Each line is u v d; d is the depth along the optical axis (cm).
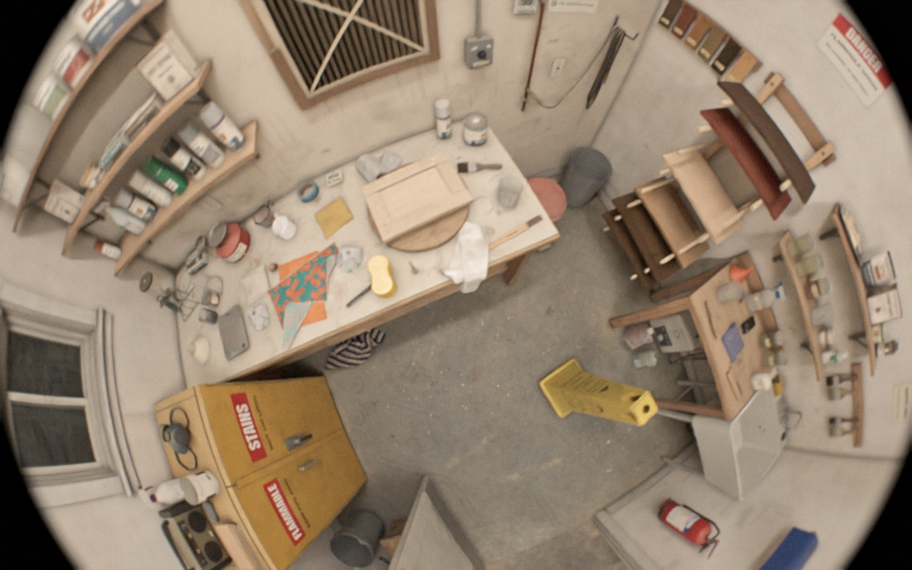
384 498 153.5
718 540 55.5
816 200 46.5
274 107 72.3
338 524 143.6
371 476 158.0
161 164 51.2
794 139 46.7
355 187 113.0
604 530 123.4
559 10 72.7
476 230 104.1
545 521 145.9
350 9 51.7
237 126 69.5
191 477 50.2
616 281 189.5
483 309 186.8
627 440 158.9
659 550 80.8
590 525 142.1
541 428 165.1
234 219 107.7
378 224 95.9
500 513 149.4
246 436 80.4
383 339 182.5
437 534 113.2
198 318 99.2
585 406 126.4
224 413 75.1
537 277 191.6
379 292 93.7
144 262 83.4
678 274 154.5
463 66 91.8
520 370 175.8
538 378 174.0
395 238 101.8
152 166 47.9
